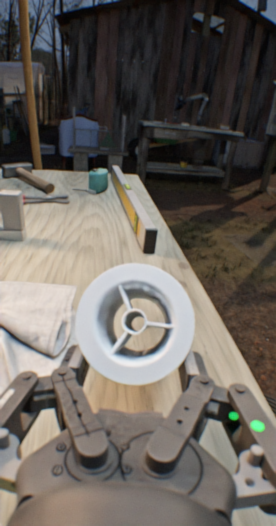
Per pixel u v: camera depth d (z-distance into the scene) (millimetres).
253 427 116
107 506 61
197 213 3153
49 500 66
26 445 229
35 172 1067
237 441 131
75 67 5425
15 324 321
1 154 5309
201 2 4993
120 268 183
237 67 5721
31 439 234
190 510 64
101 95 5766
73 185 945
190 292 453
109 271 183
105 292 181
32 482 90
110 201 827
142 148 3810
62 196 787
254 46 5513
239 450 125
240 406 130
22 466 97
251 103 6149
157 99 5928
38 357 313
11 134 6926
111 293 185
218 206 3459
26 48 776
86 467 96
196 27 7187
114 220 698
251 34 5378
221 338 366
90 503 62
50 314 352
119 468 98
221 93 5984
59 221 663
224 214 3208
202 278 1947
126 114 6022
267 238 2698
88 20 4996
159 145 5837
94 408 267
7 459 105
